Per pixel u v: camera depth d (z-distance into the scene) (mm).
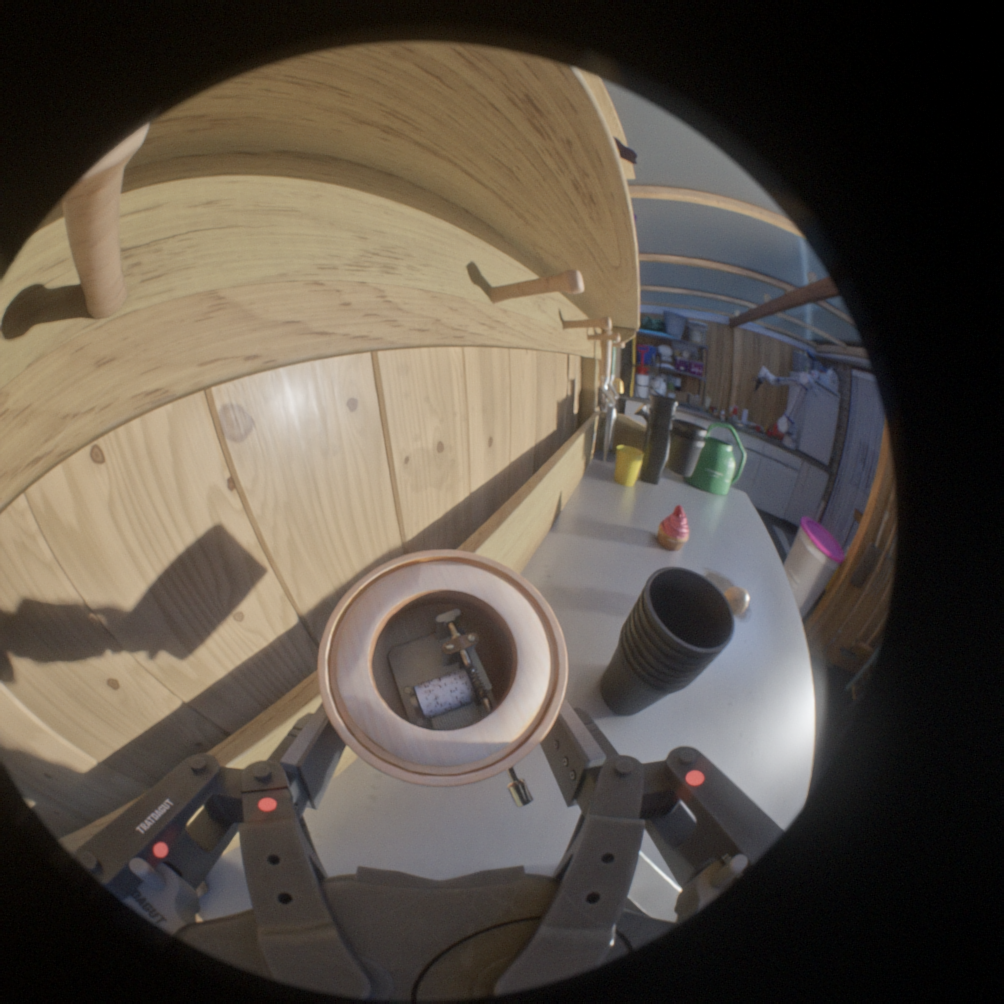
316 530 199
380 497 239
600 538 448
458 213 120
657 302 1839
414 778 55
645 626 159
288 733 70
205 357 64
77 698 64
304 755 57
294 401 156
